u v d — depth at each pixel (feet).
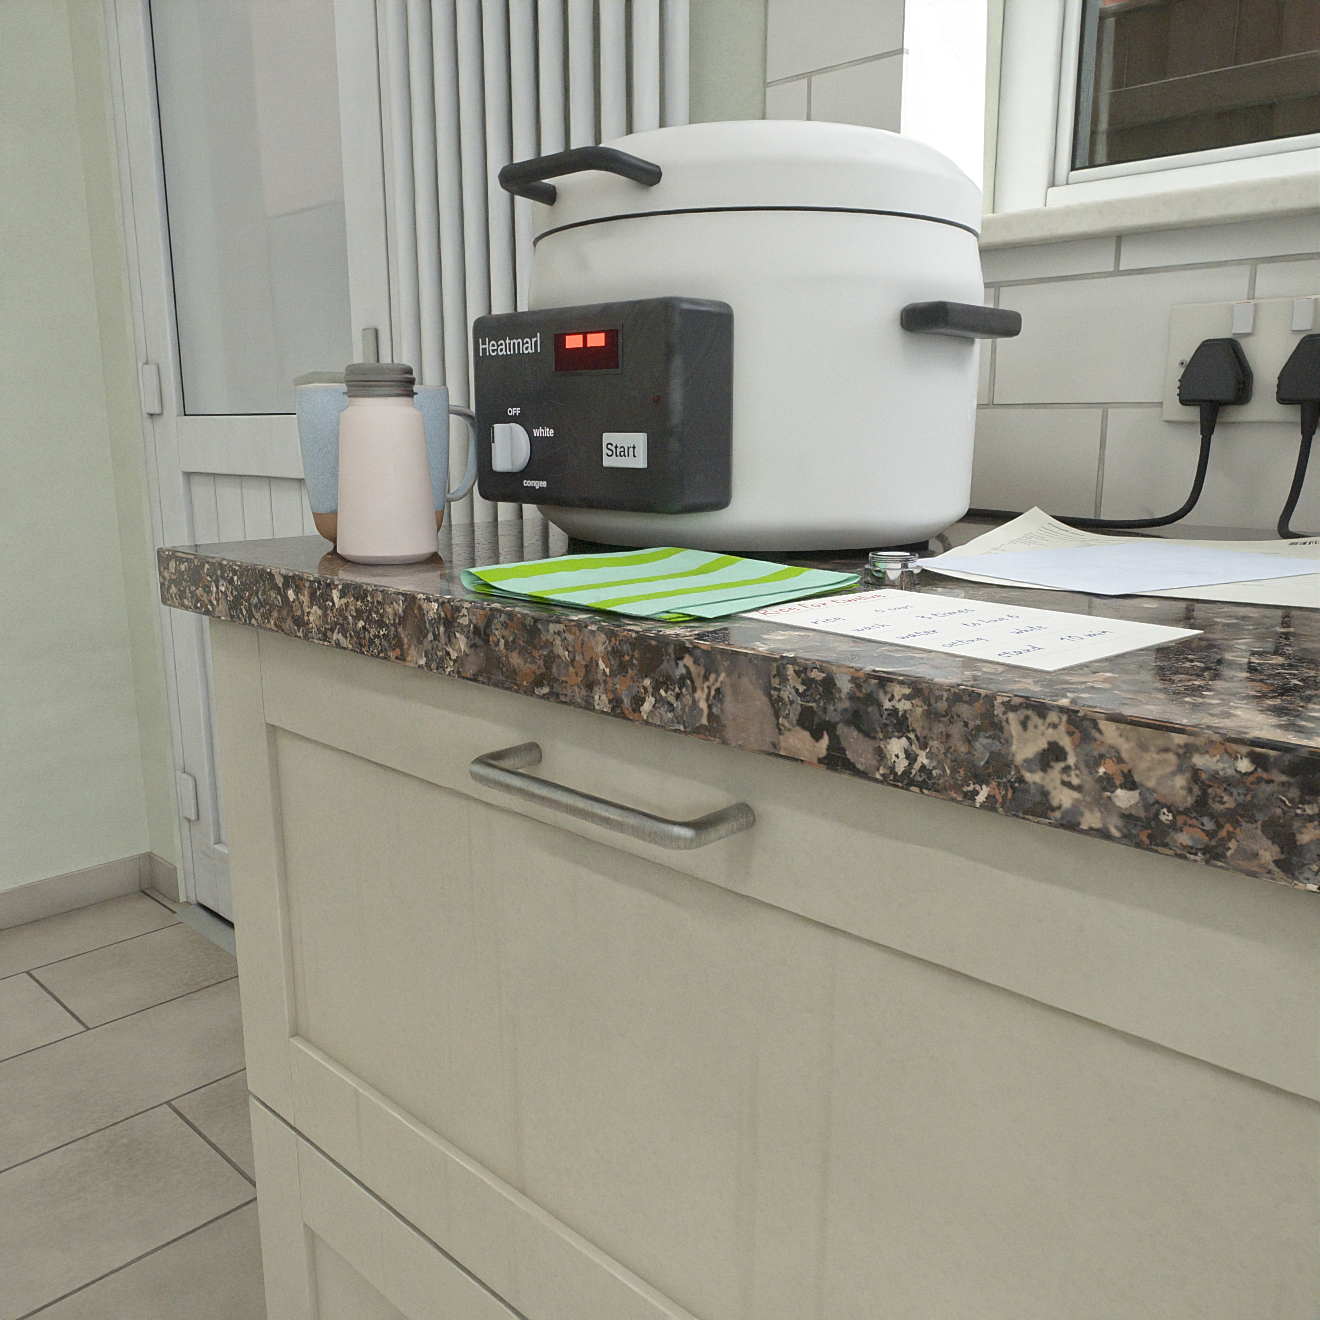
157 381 6.955
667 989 1.669
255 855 2.503
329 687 2.173
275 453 6.131
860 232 1.972
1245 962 1.071
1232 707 1.034
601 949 1.761
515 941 1.915
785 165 1.926
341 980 2.363
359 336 5.416
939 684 1.142
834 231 1.958
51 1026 6.269
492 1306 2.100
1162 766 0.997
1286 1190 1.098
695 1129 1.673
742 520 2.046
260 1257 4.530
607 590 1.663
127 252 7.016
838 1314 1.530
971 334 2.084
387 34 4.363
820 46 3.401
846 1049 1.451
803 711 1.263
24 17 6.842
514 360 2.149
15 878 7.493
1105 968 1.168
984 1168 1.333
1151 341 2.876
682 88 3.629
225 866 7.373
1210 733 0.966
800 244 1.949
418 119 4.316
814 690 1.248
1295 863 0.934
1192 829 0.987
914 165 2.000
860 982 1.419
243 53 5.862
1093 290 2.956
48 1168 5.074
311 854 2.371
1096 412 2.998
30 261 7.048
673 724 1.407
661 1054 1.700
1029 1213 1.300
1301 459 2.596
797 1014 1.500
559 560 1.848
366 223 5.240
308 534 6.122
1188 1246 1.175
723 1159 1.641
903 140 2.048
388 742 2.056
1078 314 2.992
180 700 7.471
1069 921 1.188
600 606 1.534
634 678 1.443
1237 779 0.955
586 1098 1.844
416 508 2.078
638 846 1.634
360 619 1.872
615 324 1.950
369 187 5.183
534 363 2.111
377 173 5.125
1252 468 2.758
